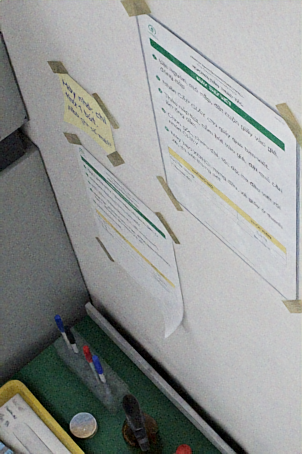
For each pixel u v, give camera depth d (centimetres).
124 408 152.9
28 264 161.6
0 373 178.9
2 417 171.4
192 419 169.4
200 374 156.6
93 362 161.1
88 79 106.2
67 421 172.0
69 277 174.5
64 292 176.8
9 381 172.4
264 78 74.9
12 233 152.1
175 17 79.5
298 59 69.0
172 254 124.5
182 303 136.2
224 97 82.3
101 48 97.0
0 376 179.7
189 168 99.8
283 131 78.1
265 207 91.2
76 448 166.4
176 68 85.9
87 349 162.2
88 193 137.1
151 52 87.8
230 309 121.2
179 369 166.3
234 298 117.0
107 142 115.1
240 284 111.9
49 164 144.5
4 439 169.4
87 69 104.3
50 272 168.6
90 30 96.1
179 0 76.9
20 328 173.6
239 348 129.4
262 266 102.1
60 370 176.8
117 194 126.0
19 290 164.9
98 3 89.9
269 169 85.0
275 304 107.2
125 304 166.0
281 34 68.4
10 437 169.6
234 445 172.4
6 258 155.6
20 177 143.9
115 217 133.8
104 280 166.6
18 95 130.7
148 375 174.3
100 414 172.7
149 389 175.0
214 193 99.0
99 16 91.8
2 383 182.0
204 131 90.5
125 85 98.7
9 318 168.5
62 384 175.5
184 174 102.1
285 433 139.9
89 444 170.0
